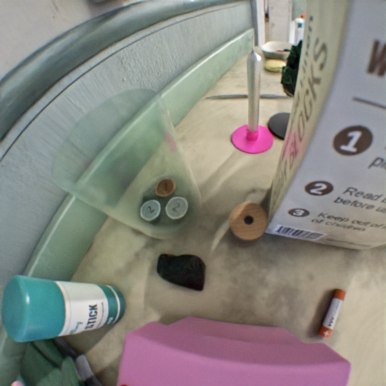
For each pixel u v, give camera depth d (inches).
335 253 4.61
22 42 2.33
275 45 13.71
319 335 3.46
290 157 2.92
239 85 10.95
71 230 5.94
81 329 3.29
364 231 3.09
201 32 8.73
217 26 9.71
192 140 8.90
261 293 4.73
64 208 5.52
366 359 2.35
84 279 6.29
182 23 7.14
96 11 3.59
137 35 5.56
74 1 2.76
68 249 5.98
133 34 5.38
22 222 4.39
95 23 3.77
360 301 3.50
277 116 8.18
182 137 9.22
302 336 3.63
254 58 4.39
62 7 2.61
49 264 5.20
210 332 3.28
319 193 2.58
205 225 6.40
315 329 3.61
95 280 6.17
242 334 3.28
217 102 10.29
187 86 9.15
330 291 4.07
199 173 7.68
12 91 2.72
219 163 7.70
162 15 5.67
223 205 6.63
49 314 2.46
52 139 4.69
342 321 3.42
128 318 5.13
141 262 6.20
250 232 4.23
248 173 7.08
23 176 4.11
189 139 9.00
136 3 4.41
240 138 8.08
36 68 3.02
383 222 2.43
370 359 2.27
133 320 5.06
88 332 4.97
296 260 4.94
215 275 5.39
